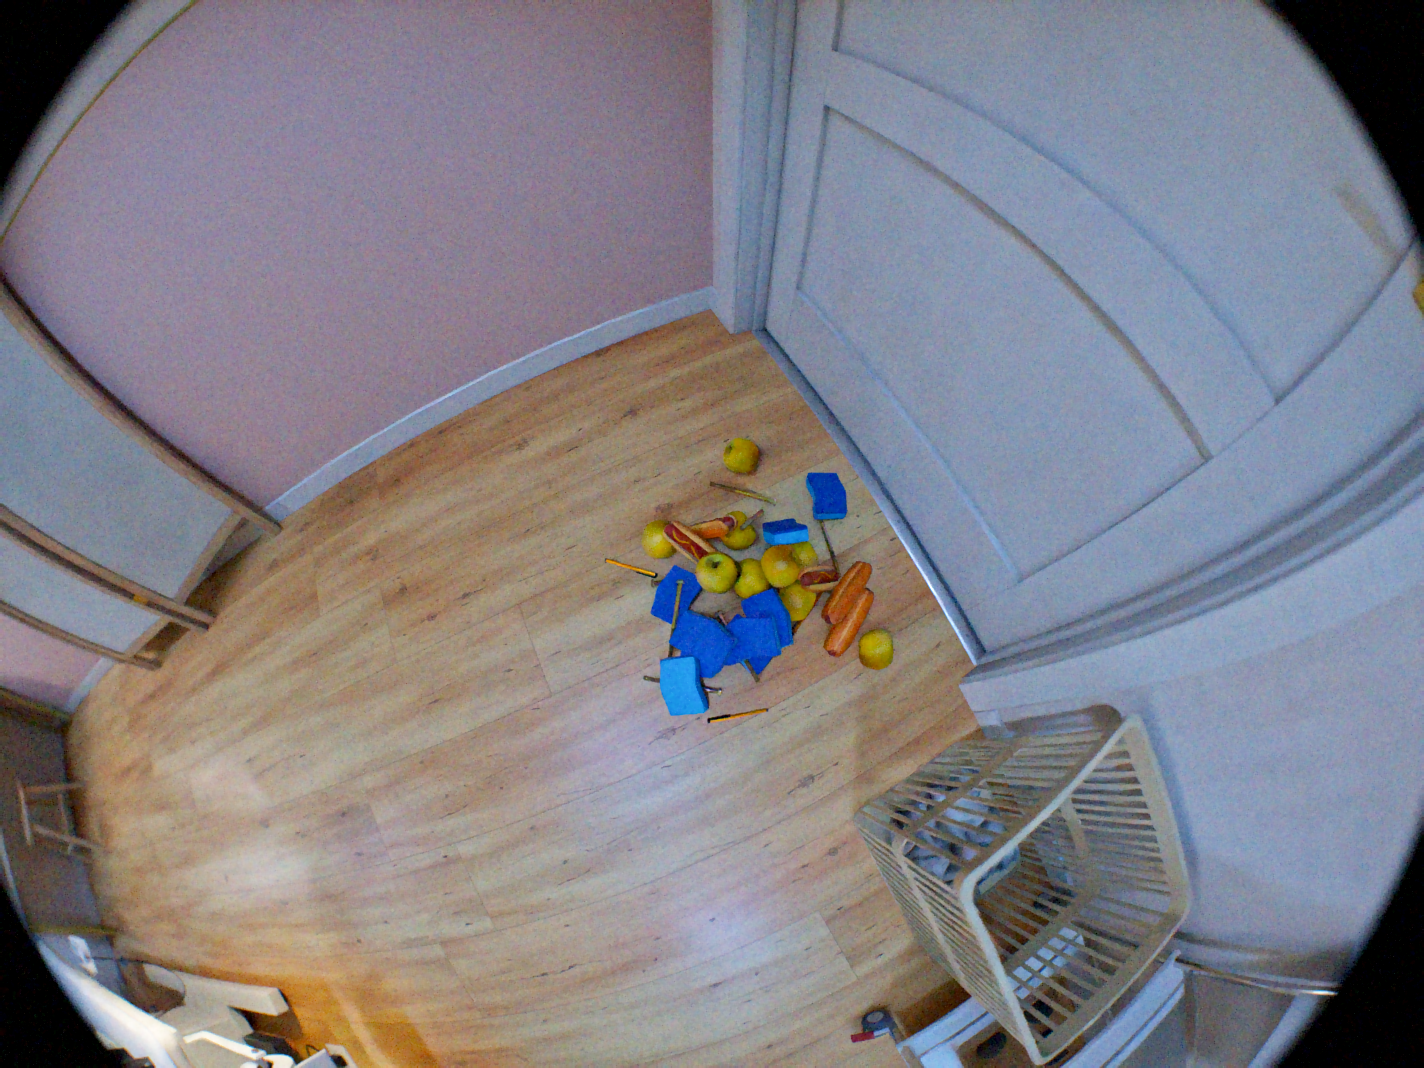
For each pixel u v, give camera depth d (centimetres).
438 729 77.6
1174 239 22.2
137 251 25.7
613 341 111.0
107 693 70.7
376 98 37.9
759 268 94.1
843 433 100.3
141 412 45.8
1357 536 8.9
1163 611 34.3
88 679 65.8
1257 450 21.5
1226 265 18.0
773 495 94.9
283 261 50.3
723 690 80.7
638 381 106.9
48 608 31.2
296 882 61.0
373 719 77.7
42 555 25.8
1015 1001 24.3
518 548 91.5
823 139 58.8
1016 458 58.3
